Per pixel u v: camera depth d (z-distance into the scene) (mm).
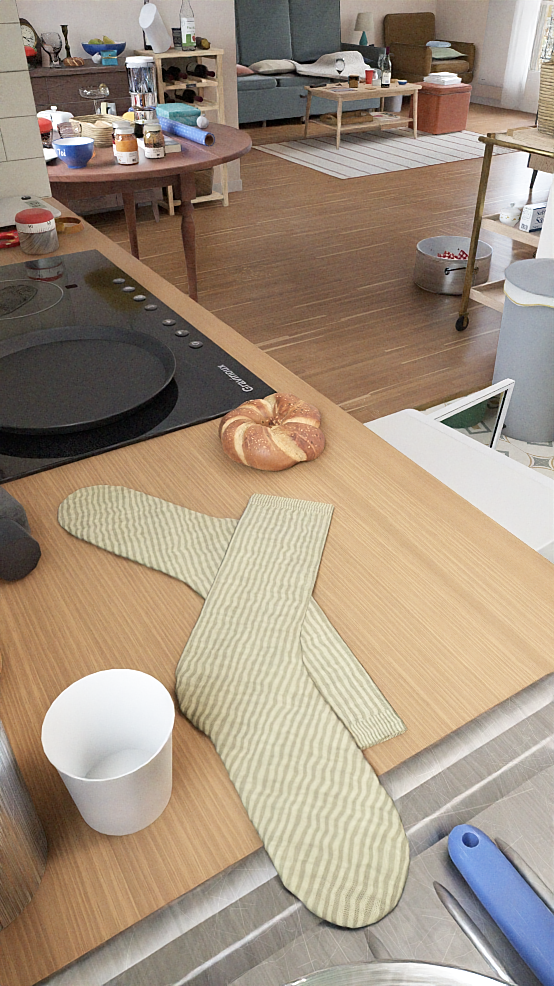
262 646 490
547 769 428
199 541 585
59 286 1046
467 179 5248
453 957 347
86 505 625
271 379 822
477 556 576
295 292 3463
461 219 4433
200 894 364
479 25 7742
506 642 503
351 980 244
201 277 3634
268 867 375
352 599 538
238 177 4970
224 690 465
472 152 5971
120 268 1108
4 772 321
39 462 677
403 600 536
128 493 639
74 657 494
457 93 6458
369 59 7200
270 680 466
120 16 4093
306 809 396
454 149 6068
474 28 7808
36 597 541
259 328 3123
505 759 426
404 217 4473
